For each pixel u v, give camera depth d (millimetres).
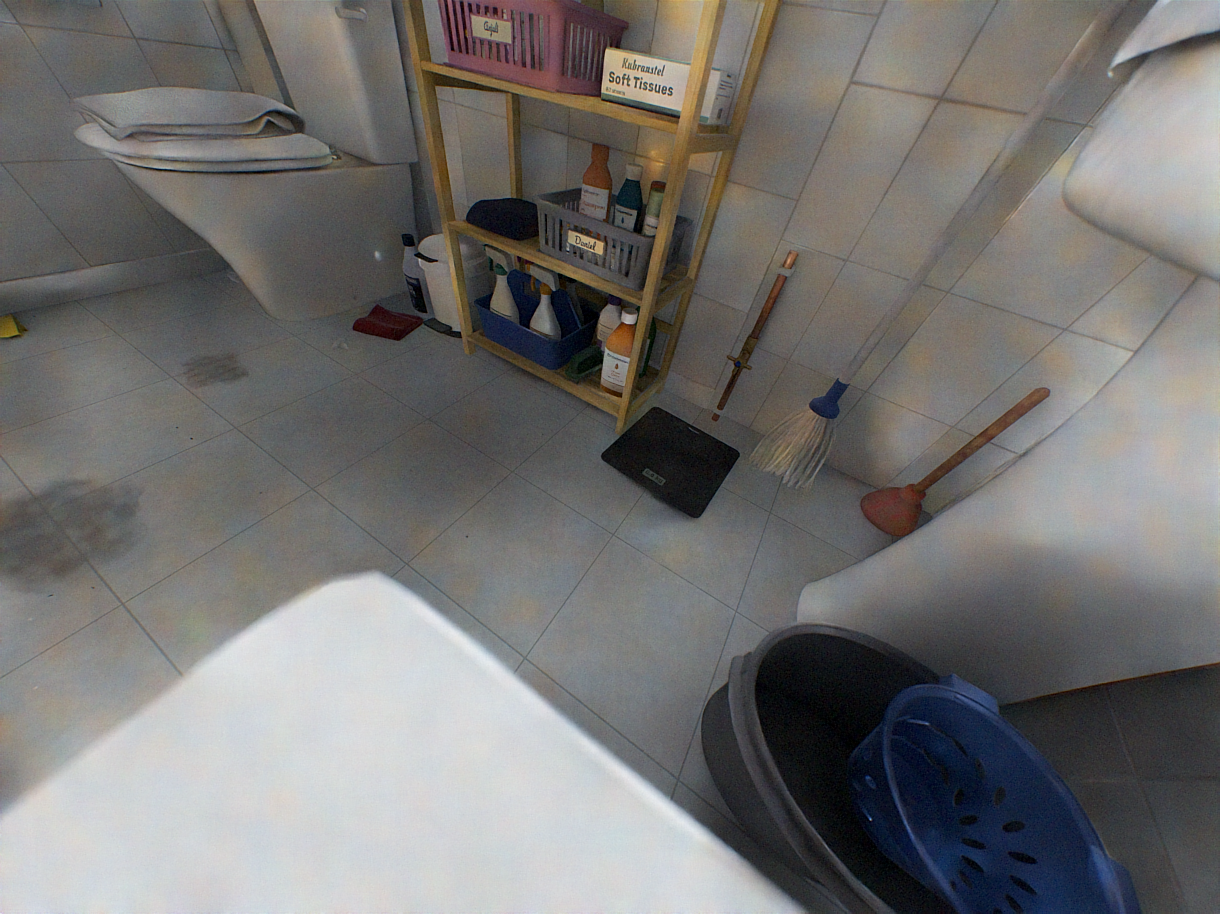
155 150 773
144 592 605
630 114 579
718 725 510
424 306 1271
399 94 1046
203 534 683
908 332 794
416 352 1162
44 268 1027
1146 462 319
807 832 337
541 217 801
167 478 748
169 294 1181
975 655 507
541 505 837
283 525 717
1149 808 391
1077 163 341
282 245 1023
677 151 573
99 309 1079
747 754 385
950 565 481
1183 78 243
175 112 843
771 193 780
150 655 551
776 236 819
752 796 437
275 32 988
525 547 760
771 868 493
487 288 1214
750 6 643
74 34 912
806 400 999
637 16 727
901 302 694
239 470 785
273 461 812
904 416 895
